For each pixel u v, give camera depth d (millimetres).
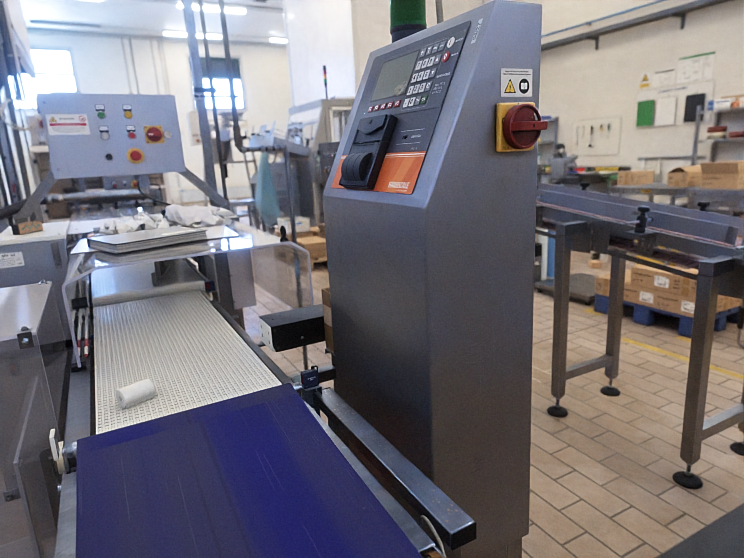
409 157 816
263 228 7811
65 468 848
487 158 782
